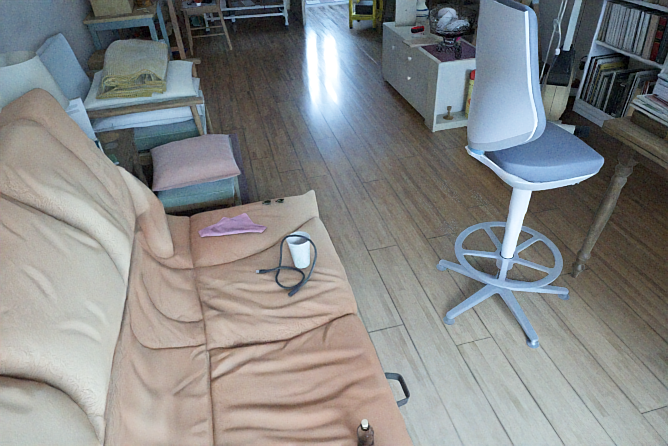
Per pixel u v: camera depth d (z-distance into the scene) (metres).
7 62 1.753
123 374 1.162
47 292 1.015
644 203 2.472
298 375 1.266
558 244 2.239
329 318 1.431
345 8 6.330
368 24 5.614
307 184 2.774
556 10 3.816
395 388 1.656
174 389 1.258
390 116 3.488
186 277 1.602
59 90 1.767
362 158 2.996
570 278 2.053
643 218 2.370
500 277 1.741
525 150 1.485
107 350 1.099
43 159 1.284
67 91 2.406
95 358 1.047
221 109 3.737
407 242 2.301
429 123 3.269
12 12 2.265
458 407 1.587
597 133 3.125
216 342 1.383
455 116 3.301
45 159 1.293
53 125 1.432
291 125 3.440
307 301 1.463
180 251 1.714
